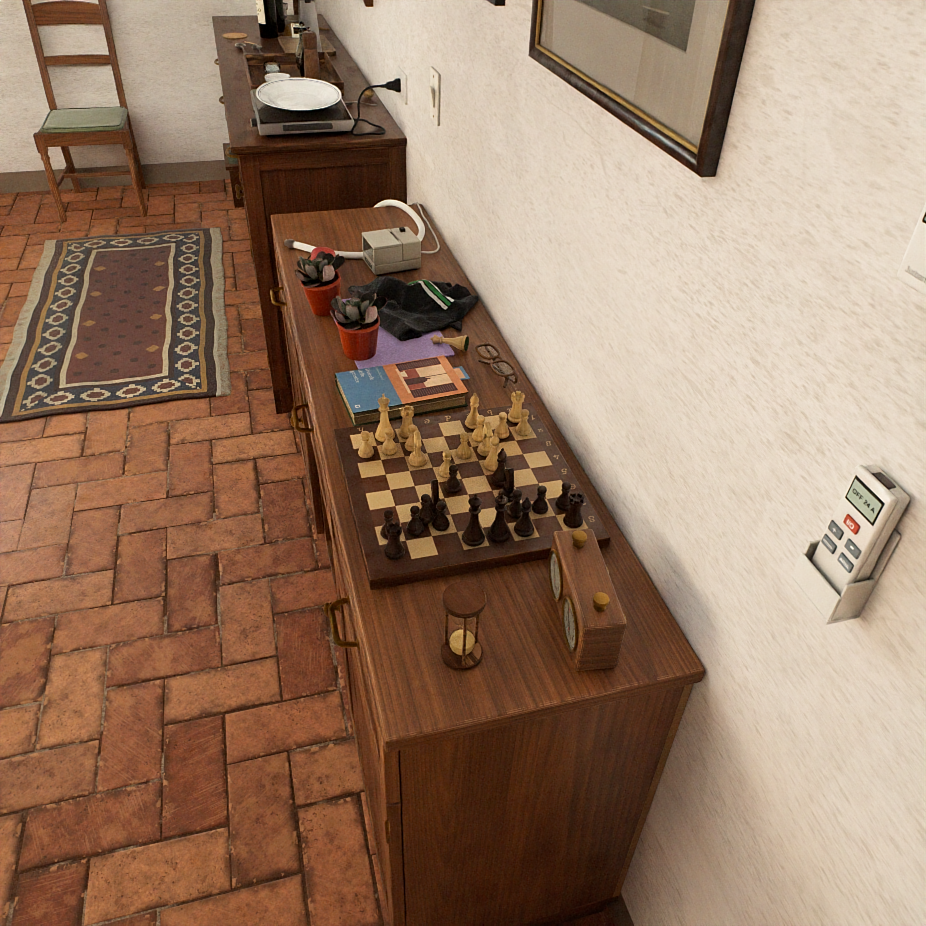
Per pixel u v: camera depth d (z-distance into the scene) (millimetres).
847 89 651
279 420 2763
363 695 1187
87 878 1564
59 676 1924
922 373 618
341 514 1226
